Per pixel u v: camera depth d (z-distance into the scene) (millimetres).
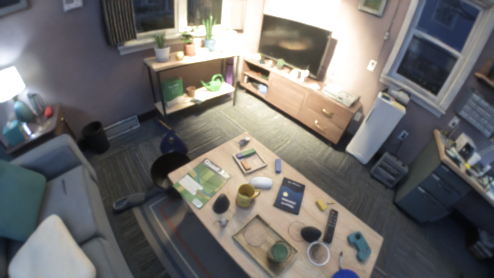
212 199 799
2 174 372
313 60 1765
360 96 1740
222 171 927
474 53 695
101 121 1436
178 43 1625
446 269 796
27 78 702
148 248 908
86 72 1099
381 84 1513
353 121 1928
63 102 1046
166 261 874
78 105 1174
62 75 940
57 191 639
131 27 1120
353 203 1370
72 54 928
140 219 1039
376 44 1376
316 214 798
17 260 268
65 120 1079
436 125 1205
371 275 887
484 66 630
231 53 1715
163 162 1272
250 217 756
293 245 652
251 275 563
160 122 1263
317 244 650
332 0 1460
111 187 1165
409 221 1226
